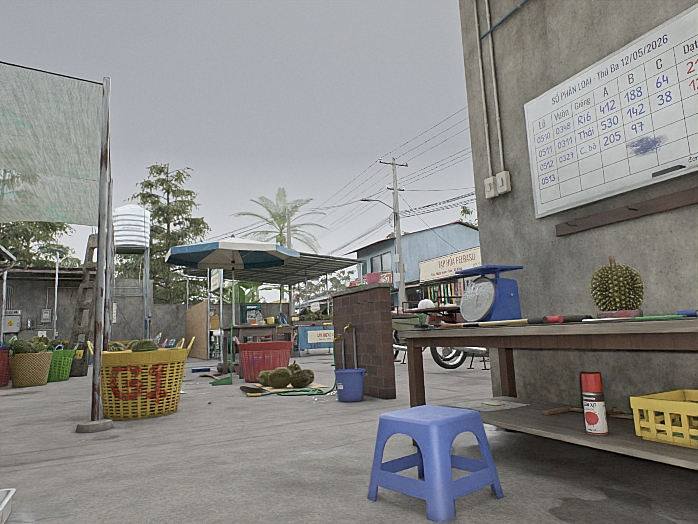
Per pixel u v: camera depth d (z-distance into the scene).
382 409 3.403
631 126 2.053
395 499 1.570
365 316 4.244
